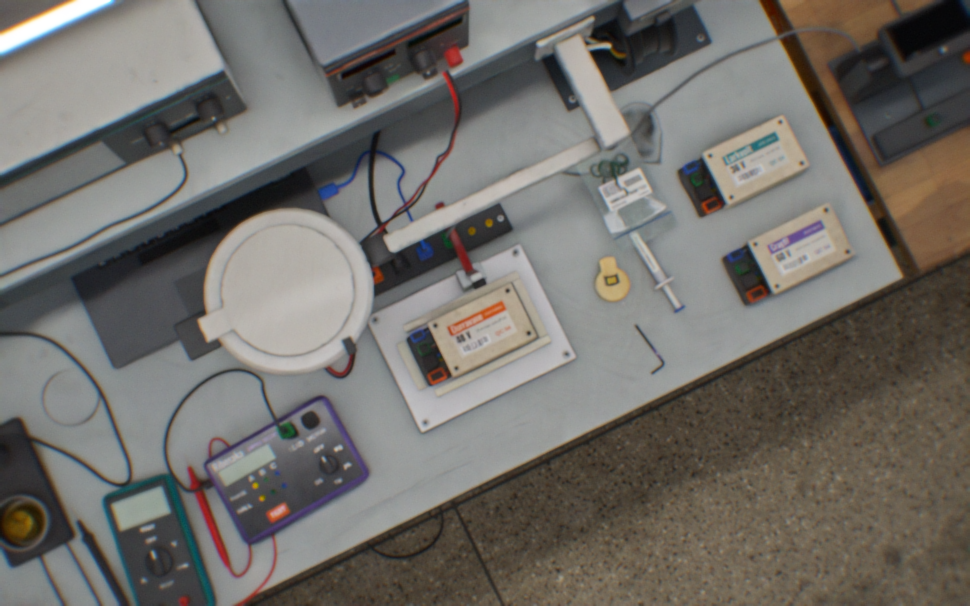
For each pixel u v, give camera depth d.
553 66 1.993
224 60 1.482
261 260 1.624
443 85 1.599
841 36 2.009
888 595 2.827
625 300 1.974
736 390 2.863
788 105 2.000
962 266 2.888
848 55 1.998
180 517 1.913
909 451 2.853
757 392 2.863
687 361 1.967
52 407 1.957
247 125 1.567
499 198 1.644
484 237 1.967
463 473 1.951
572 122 1.996
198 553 1.917
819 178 1.991
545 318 1.959
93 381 1.956
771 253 1.944
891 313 2.879
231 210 1.964
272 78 1.572
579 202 1.986
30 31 0.569
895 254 2.890
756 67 2.005
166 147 1.551
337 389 1.961
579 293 1.975
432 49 1.513
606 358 1.966
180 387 1.960
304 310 1.618
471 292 1.950
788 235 1.946
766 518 2.840
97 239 1.555
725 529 2.838
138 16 1.420
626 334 1.970
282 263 1.623
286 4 1.464
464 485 1.950
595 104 1.617
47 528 1.895
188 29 1.419
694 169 1.963
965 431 2.858
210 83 1.422
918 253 1.981
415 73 1.574
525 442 1.956
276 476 1.914
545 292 1.974
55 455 1.951
